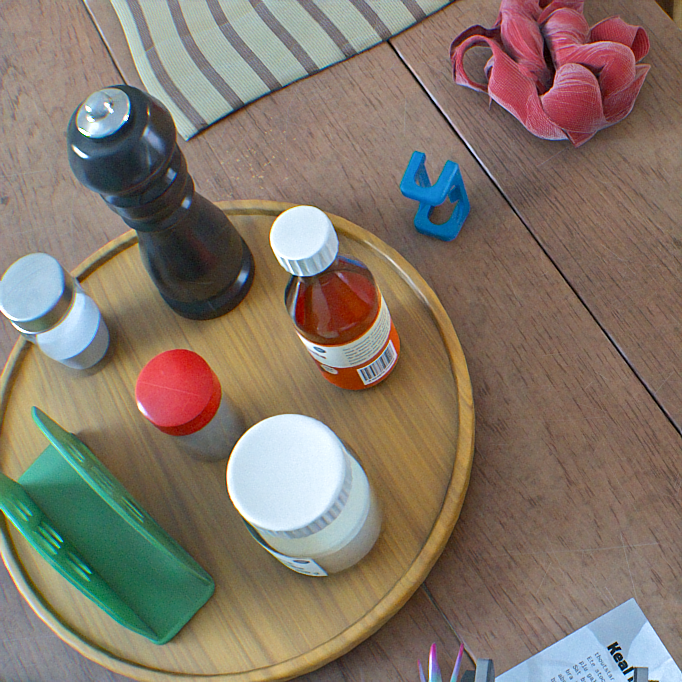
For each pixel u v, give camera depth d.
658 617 0.664
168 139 0.546
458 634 0.659
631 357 0.716
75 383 0.671
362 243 0.702
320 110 0.771
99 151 0.524
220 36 0.789
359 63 0.784
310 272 0.546
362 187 0.752
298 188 0.751
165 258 0.624
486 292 0.728
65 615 0.624
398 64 0.784
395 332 0.659
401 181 0.689
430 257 0.735
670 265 0.736
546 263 0.735
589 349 0.717
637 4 0.804
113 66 0.785
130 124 0.529
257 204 0.706
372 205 0.747
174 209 0.592
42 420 0.573
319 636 0.626
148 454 0.657
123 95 0.526
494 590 0.668
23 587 0.624
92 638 0.621
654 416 0.704
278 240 0.536
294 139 0.763
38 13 0.803
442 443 0.663
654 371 0.713
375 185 0.752
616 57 0.742
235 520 0.646
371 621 0.624
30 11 0.804
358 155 0.760
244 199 0.748
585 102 0.733
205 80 0.776
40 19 0.801
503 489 0.687
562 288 0.730
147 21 0.794
